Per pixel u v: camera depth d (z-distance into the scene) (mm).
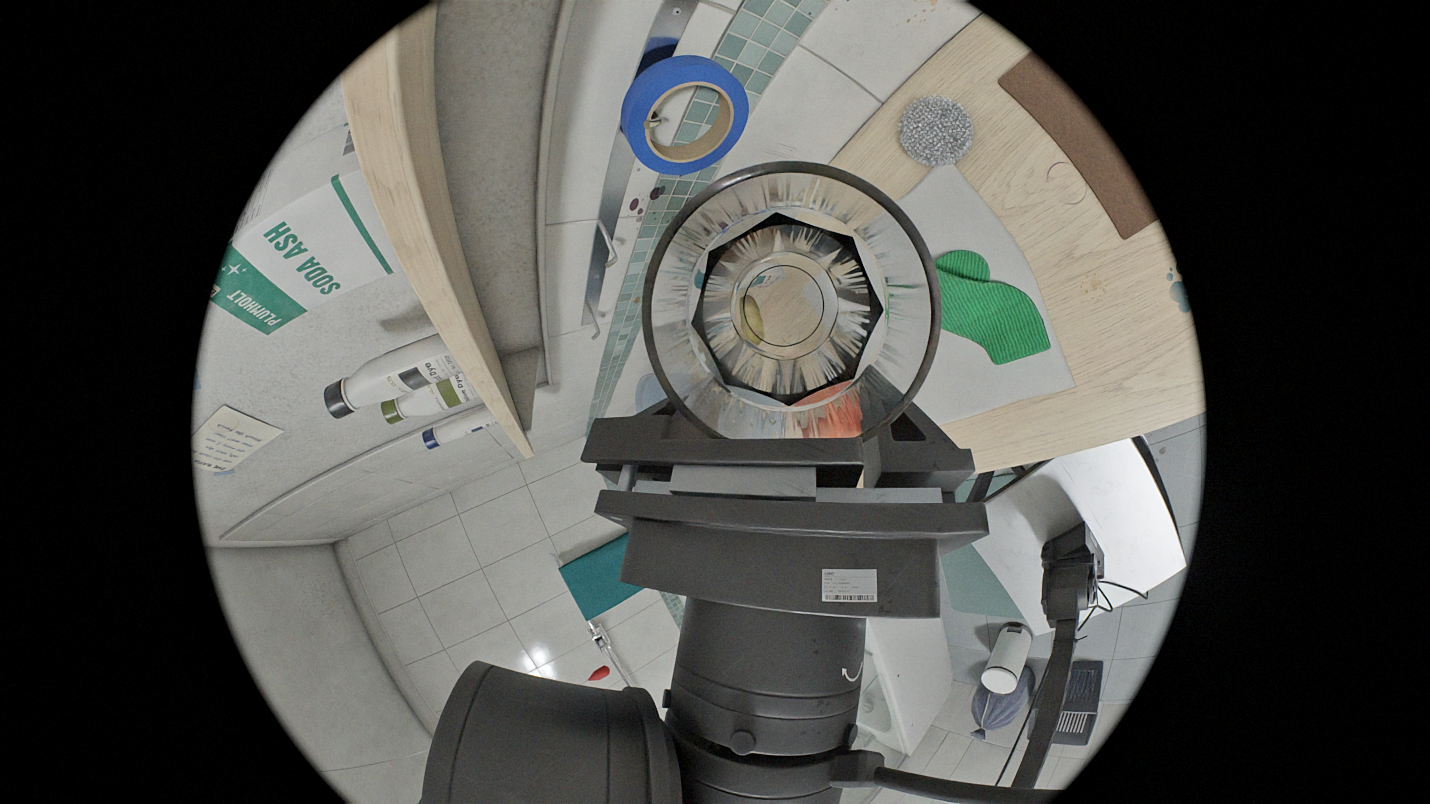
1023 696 699
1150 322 101
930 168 244
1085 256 146
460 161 168
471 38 75
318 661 430
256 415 180
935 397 365
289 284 83
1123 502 226
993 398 296
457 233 220
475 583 1056
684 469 87
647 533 82
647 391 646
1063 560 294
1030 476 379
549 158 208
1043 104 90
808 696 55
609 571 1229
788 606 61
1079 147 87
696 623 74
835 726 52
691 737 59
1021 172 163
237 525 237
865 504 63
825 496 75
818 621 62
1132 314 119
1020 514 407
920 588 53
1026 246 200
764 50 160
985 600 994
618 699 61
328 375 257
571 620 1180
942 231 272
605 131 206
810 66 183
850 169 324
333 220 78
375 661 725
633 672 1219
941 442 85
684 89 189
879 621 1009
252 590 278
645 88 152
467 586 1038
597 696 60
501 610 1072
